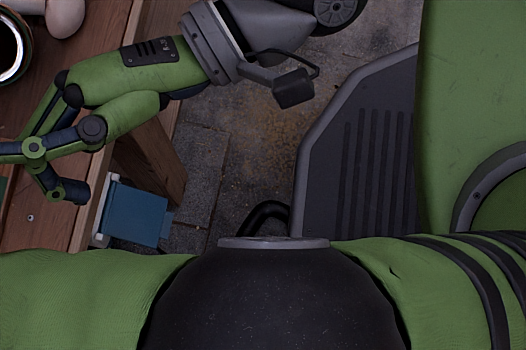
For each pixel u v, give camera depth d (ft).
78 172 3.594
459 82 3.075
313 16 2.355
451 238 1.622
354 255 1.331
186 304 1.208
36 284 1.368
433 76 3.084
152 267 1.330
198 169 6.609
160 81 2.360
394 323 1.263
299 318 1.157
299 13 2.351
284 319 1.155
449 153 3.033
